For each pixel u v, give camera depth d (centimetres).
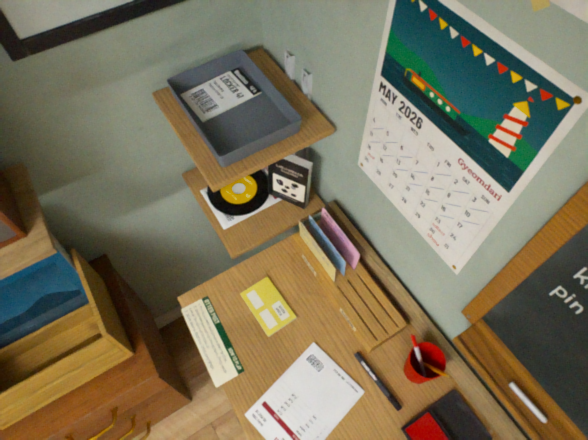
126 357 114.7
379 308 96.5
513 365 72.3
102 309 106.8
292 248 109.4
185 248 155.8
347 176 98.6
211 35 96.0
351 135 88.0
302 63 92.1
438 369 83.9
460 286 78.6
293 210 115.3
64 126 93.3
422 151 69.7
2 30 71.1
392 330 93.9
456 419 87.9
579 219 47.7
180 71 98.7
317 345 96.5
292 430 87.3
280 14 90.5
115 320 114.8
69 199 109.3
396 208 85.8
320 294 102.8
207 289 104.1
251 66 97.0
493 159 57.1
